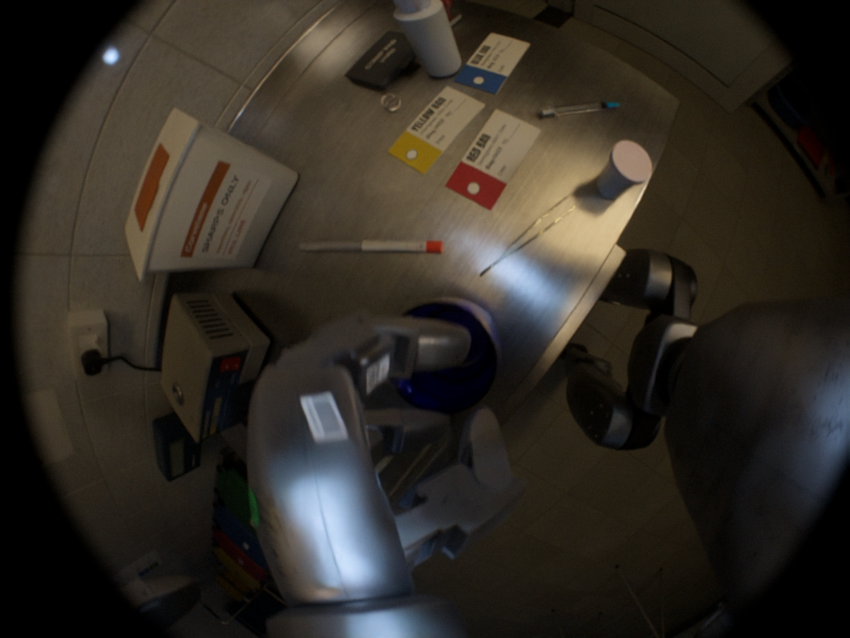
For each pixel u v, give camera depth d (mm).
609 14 729
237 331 328
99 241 187
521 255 301
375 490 68
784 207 710
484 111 297
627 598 1012
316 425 73
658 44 718
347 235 339
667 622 886
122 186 191
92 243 174
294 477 59
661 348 321
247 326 351
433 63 268
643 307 409
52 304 121
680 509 958
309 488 59
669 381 289
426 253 321
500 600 1203
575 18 910
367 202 332
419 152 313
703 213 899
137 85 119
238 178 255
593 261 286
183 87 190
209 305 321
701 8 330
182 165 174
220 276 393
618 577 1036
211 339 278
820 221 587
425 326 149
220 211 259
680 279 352
